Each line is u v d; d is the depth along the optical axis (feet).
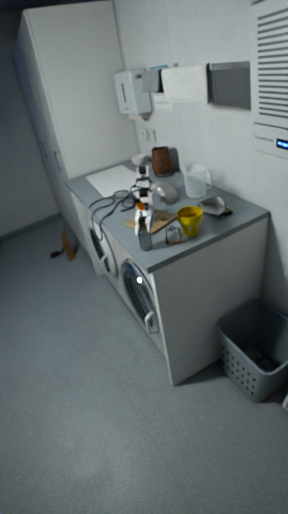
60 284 8.193
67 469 3.985
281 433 3.926
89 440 4.387
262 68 2.443
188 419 4.475
